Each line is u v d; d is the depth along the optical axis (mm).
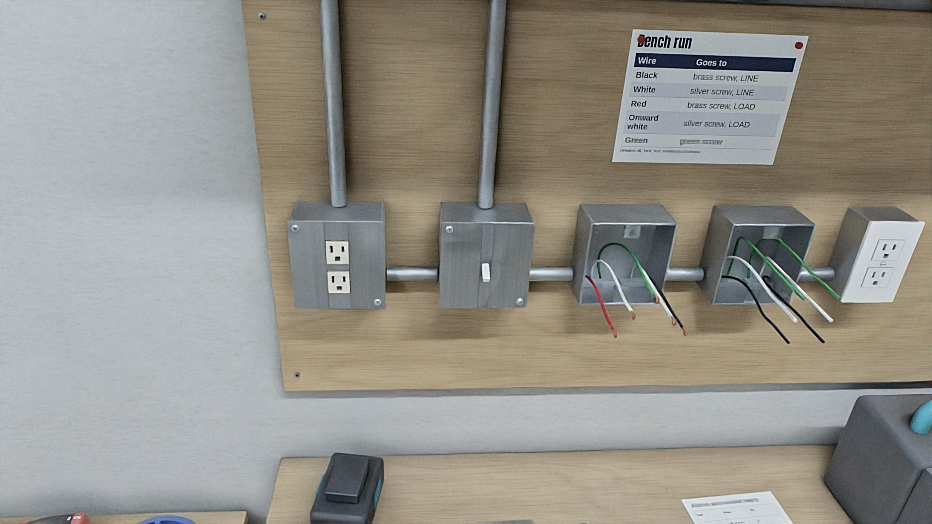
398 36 685
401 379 901
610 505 924
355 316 846
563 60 710
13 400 892
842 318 910
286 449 972
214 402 920
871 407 879
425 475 958
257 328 867
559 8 684
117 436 936
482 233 739
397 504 909
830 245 851
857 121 771
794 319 691
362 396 936
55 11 666
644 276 720
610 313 876
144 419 925
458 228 733
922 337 939
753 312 893
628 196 795
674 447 1033
